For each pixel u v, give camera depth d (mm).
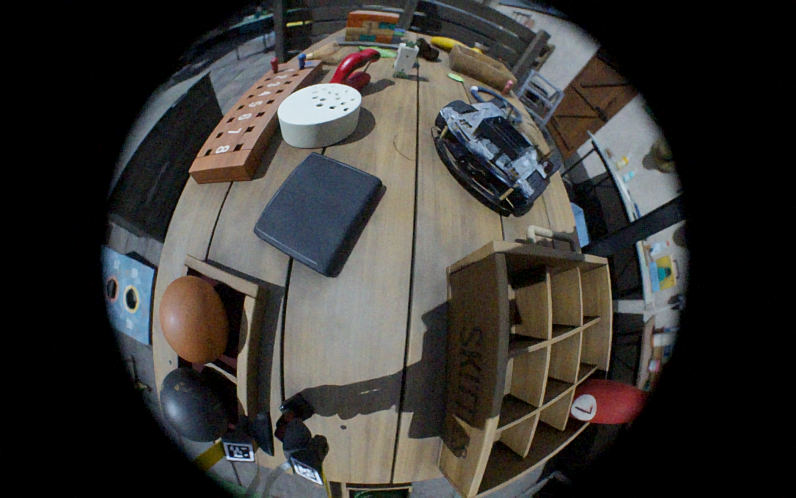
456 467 108
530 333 180
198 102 589
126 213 310
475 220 246
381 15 280
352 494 157
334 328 182
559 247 275
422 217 232
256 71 1333
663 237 509
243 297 160
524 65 759
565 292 206
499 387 110
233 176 187
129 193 307
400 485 171
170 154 555
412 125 277
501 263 137
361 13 268
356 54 206
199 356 85
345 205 198
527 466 88
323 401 156
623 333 752
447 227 235
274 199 185
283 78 231
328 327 181
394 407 168
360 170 214
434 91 332
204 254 166
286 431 79
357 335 184
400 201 232
